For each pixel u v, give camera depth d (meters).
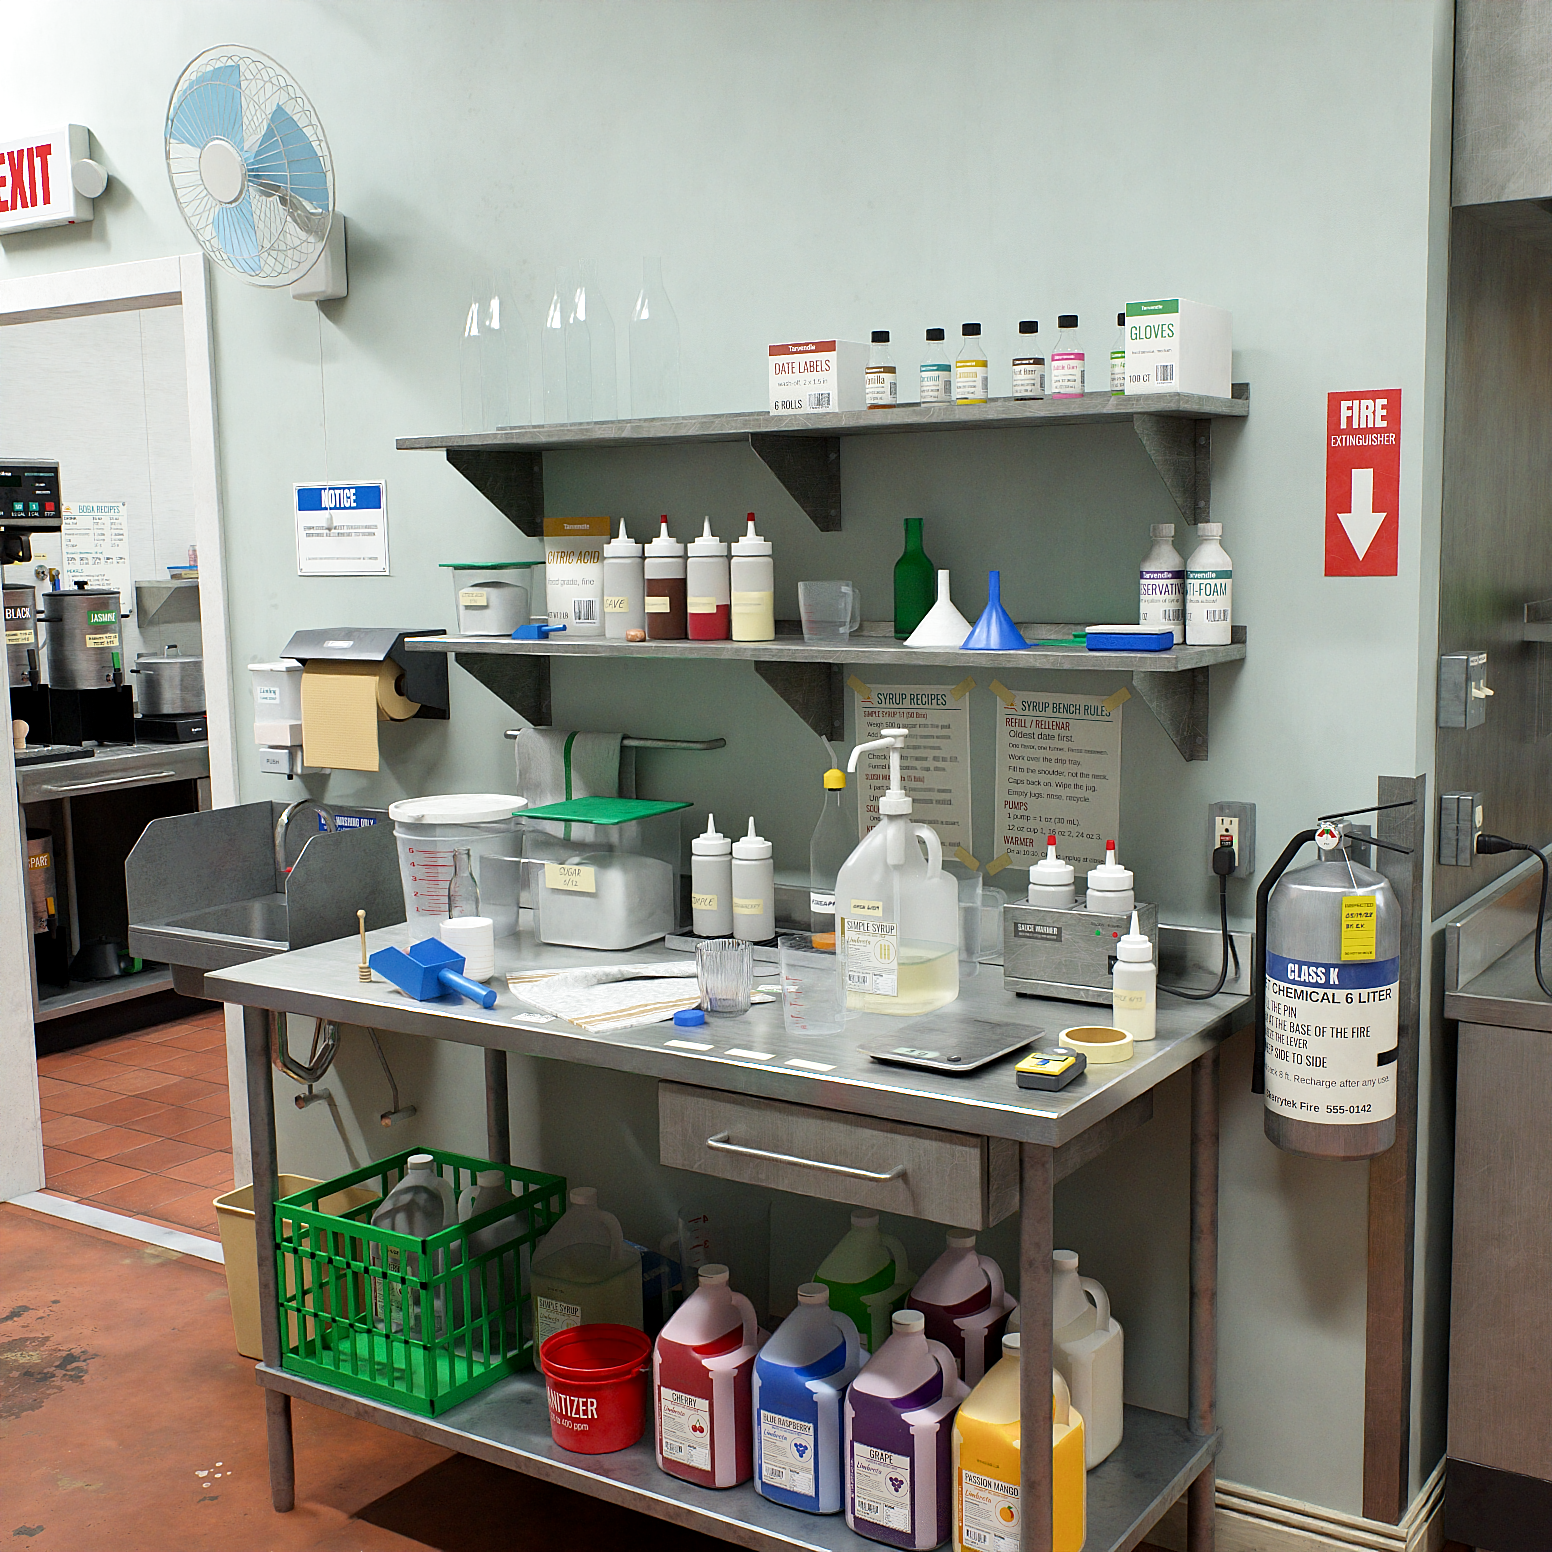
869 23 2.954
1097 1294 2.725
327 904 3.440
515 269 3.395
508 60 3.347
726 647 2.923
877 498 3.047
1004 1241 3.083
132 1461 3.317
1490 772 2.975
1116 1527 2.555
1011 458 2.911
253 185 3.400
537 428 3.403
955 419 2.664
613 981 2.890
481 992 2.759
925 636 2.825
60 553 6.612
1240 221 2.675
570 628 3.279
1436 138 2.547
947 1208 2.318
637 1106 3.473
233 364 3.818
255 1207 3.068
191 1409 3.511
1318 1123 2.582
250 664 3.896
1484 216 2.701
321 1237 3.581
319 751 3.595
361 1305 3.694
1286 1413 2.852
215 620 3.914
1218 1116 2.754
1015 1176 2.362
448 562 3.566
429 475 3.566
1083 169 2.792
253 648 3.886
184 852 3.706
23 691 6.130
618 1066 2.567
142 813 6.464
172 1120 5.256
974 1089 2.319
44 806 6.585
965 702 3.003
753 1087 2.447
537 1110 3.609
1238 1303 2.873
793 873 3.223
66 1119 5.286
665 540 3.083
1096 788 2.898
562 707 3.457
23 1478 3.265
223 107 3.456
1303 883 2.576
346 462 3.679
